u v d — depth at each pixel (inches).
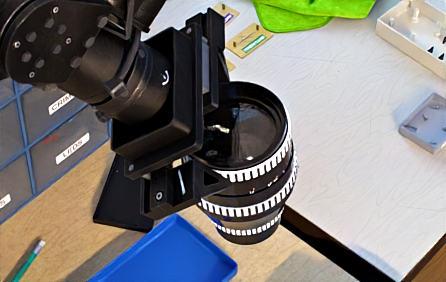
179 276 45.14
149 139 29.24
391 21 54.43
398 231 47.03
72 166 48.69
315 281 45.25
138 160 30.06
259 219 32.87
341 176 48.92
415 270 46.16
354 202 47.98
